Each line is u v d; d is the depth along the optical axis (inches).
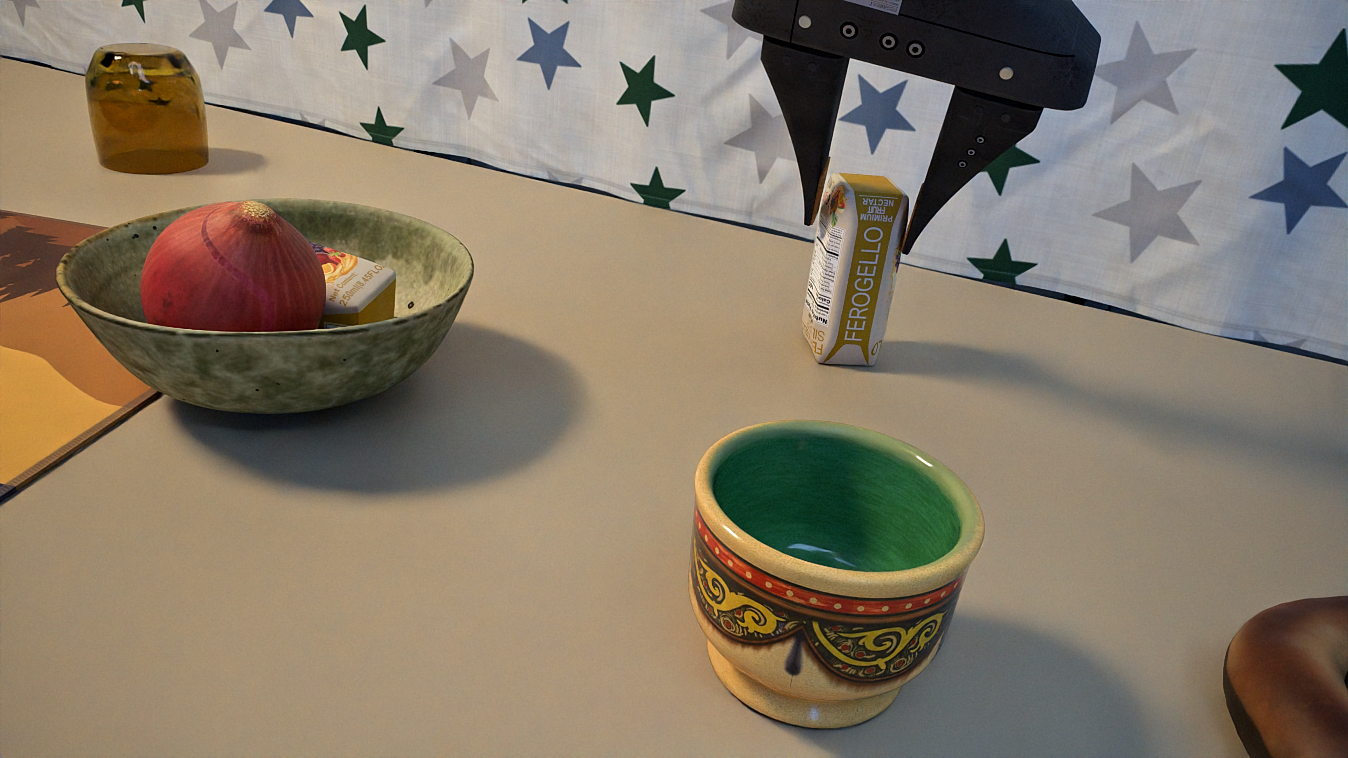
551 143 32.44
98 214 25.61
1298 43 23.16
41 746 10.77
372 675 12.20
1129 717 12.93
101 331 15.21
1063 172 26.75
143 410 17.21
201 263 14.66
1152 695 13.35
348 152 33.39
